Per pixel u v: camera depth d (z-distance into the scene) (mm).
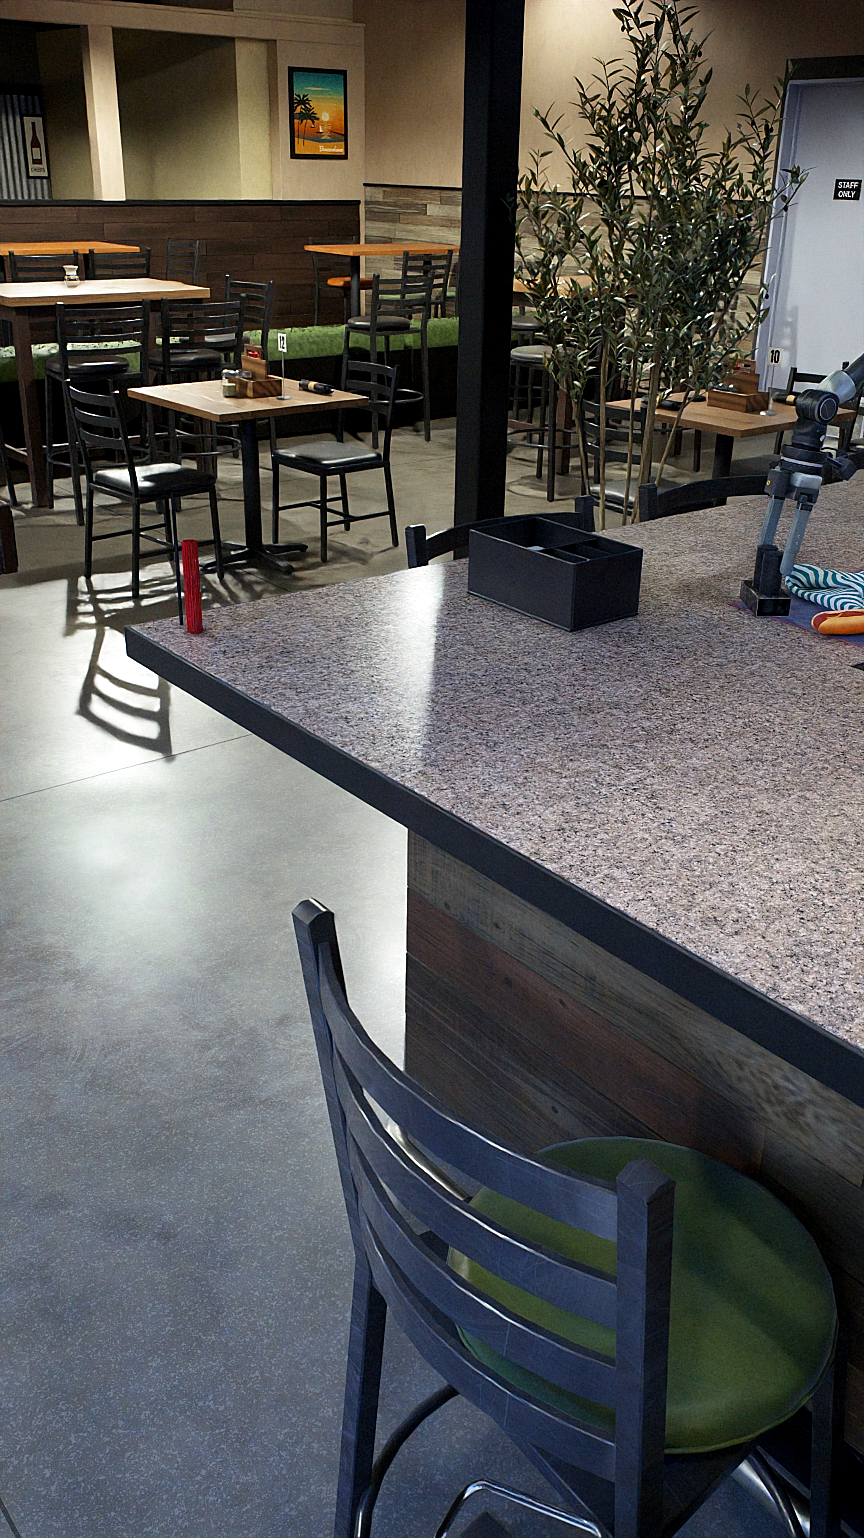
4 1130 2544
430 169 11396
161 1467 1902
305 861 3528
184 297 7014
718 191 3880
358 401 5750
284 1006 2926
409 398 9313
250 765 4076
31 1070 2710
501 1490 983
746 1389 1247
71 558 6105
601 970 1756
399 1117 1072
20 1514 1835
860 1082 1053
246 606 2048
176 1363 2063
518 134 4059
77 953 3106
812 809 1438
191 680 1823
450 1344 1186
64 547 6271
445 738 1596
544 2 9951
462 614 2031
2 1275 2218
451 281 11527
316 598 2091
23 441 7688
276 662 1825
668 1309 989
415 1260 1163
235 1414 1982
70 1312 2150
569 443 7833
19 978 3009
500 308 4243
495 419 4388
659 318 4240
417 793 1461
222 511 6958
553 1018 1867
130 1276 2220
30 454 6838
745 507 2691
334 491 7418
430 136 11293
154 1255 2263
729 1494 1880
